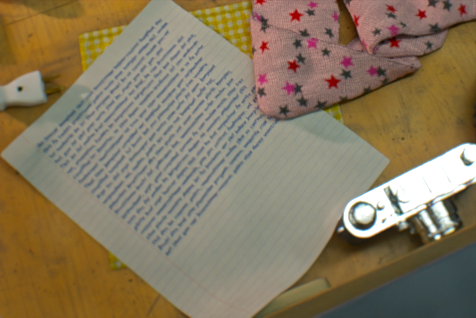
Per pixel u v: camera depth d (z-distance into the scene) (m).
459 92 0.881
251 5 0.922
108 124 0.860
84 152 0.848
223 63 0.890
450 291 0.474
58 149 0.848
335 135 0.858
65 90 0.878
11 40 0.903
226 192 0.829
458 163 0.778
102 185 0.833
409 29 0.884
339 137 0.857
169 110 0.867
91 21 0.913
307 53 0.863
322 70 0.858
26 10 0.918
